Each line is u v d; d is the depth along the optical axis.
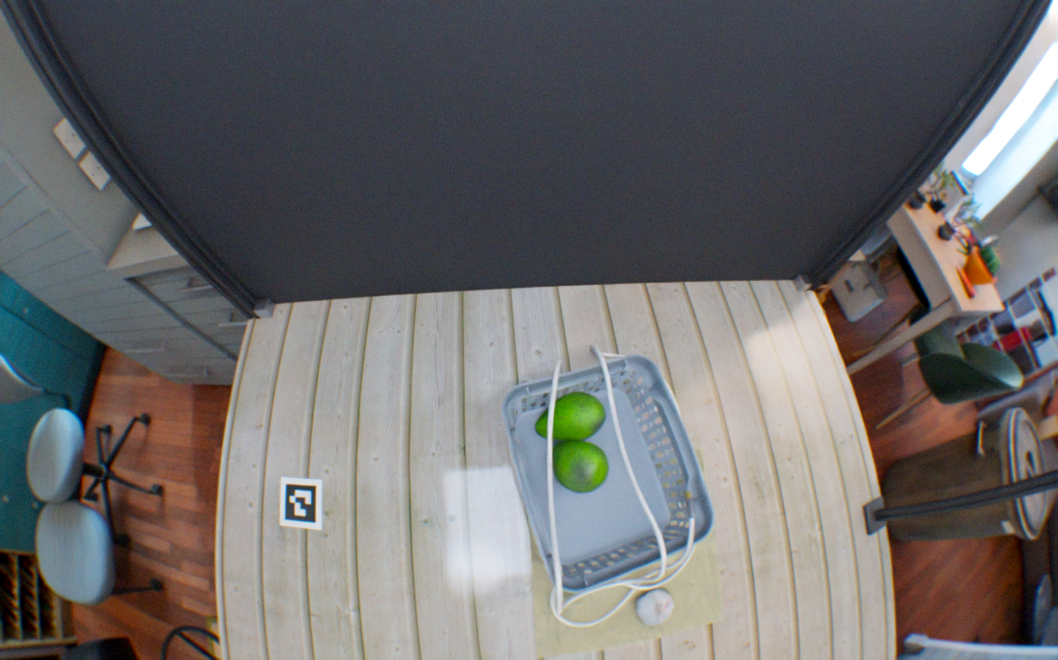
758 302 0.621
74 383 0.917
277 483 0.420
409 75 0.268
